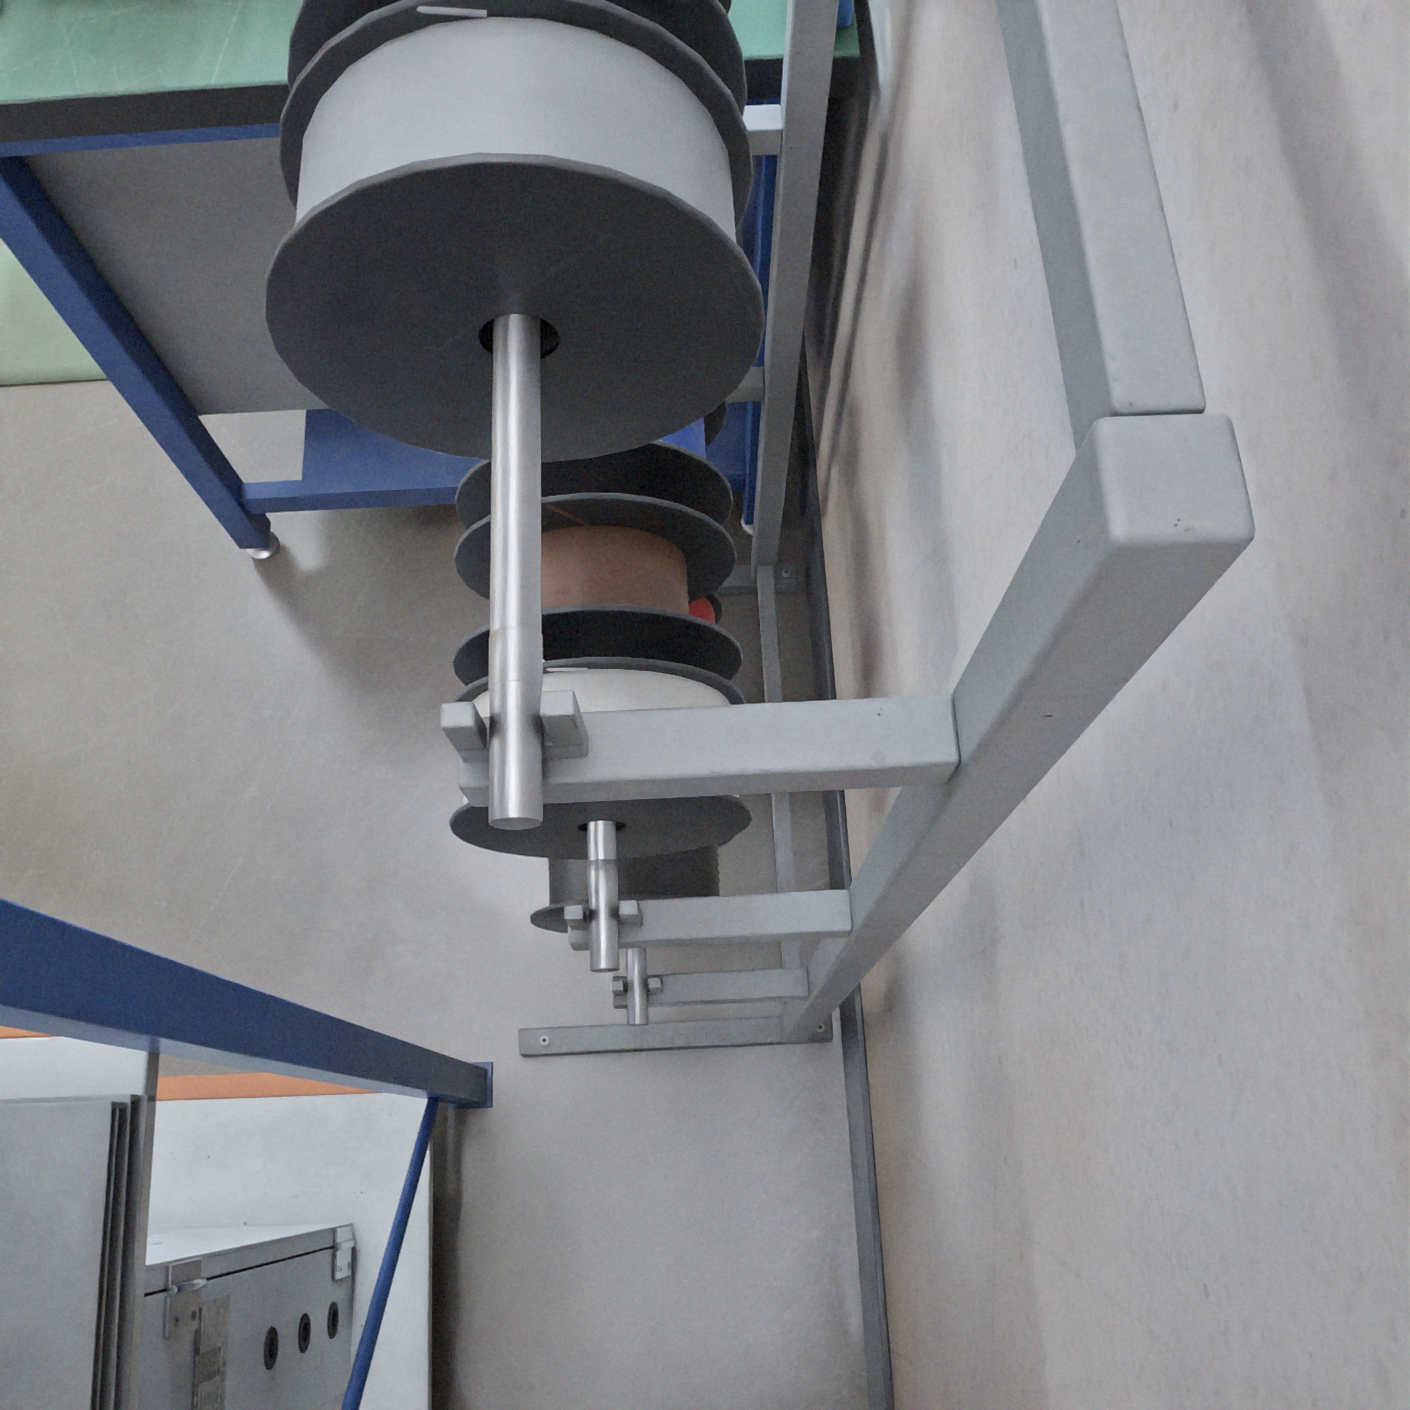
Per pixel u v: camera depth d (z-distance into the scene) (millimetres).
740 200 472
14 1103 637
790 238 1008
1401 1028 296
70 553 1689
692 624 696
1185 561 258
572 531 720
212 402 1409
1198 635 409
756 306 427
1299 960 348
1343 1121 325
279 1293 1069
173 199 1105
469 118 374
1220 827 398
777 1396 1359
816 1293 1392
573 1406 1356
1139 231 274
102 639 1648
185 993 620
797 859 1550
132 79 905
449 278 405
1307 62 315
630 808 684
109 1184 615
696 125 417
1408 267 277
